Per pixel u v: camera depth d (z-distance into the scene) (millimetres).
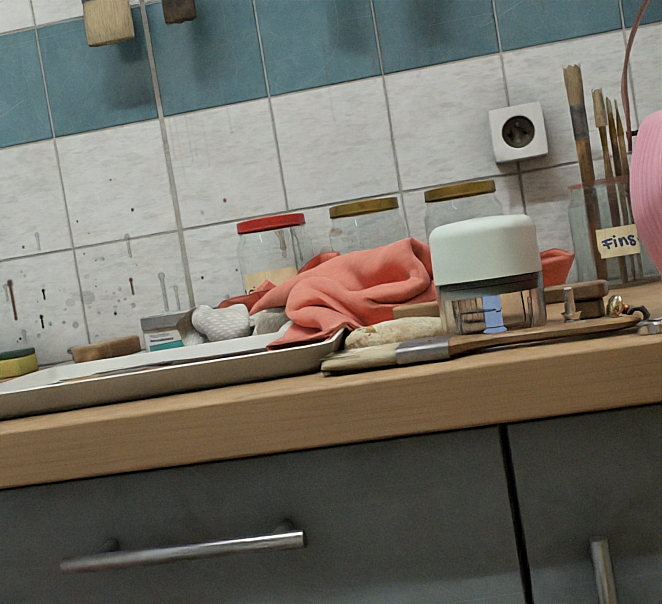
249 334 966
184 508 657
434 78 1178
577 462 615
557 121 1160
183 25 1221
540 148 1128
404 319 784
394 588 638
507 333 648
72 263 1264
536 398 592
